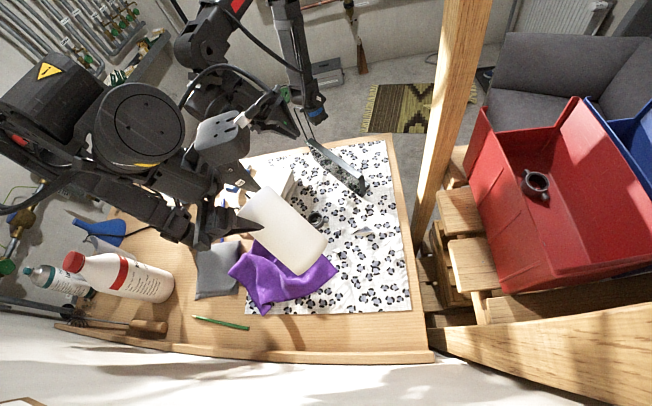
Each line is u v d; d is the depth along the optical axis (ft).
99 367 0.718
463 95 0.915
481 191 1.099
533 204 1.103
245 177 1.109
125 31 5.279
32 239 3.265
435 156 1.261
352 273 1.608
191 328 1.697
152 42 5.632
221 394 0.612
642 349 0.218
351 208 1.842
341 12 5.991
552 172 1.130
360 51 6.524
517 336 0.548
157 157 0.553
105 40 4.743
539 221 1.059
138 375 0.712
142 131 0.525
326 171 2.071
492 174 0.962
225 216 0.848
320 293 1.595
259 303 1.657
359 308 1.491
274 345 1.510
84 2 4.121
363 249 1.668
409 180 4.987
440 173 1.398
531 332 0.485
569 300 0.883
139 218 1.501
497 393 0.529
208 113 1.332
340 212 1.850
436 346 1.619
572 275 0.609
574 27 3.605
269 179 1.945
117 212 2.584
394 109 6.043
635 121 0.950
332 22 6.229
